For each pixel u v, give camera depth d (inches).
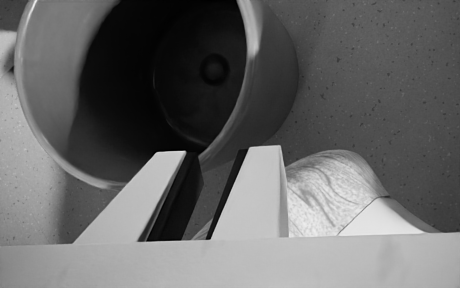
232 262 3.84
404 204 17.50
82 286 3.88
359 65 17.86
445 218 17.21
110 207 6.13
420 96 17.41
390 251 3.72
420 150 17.40
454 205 17.15
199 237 13.43
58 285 3.92
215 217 5.91
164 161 6.59
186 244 4.01
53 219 20.42
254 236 5.53
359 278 3.62
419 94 17.42
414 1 17.47
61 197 20.35
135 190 6.28
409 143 17.48
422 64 17.40
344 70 17.97
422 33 17.41
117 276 3.90
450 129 17.20
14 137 20.83
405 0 17.54
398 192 17.55
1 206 20.94
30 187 20.66
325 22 18.12
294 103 18.35
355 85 17.88
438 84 17.29
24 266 4.08
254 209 5.80
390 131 17.62
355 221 12.61
